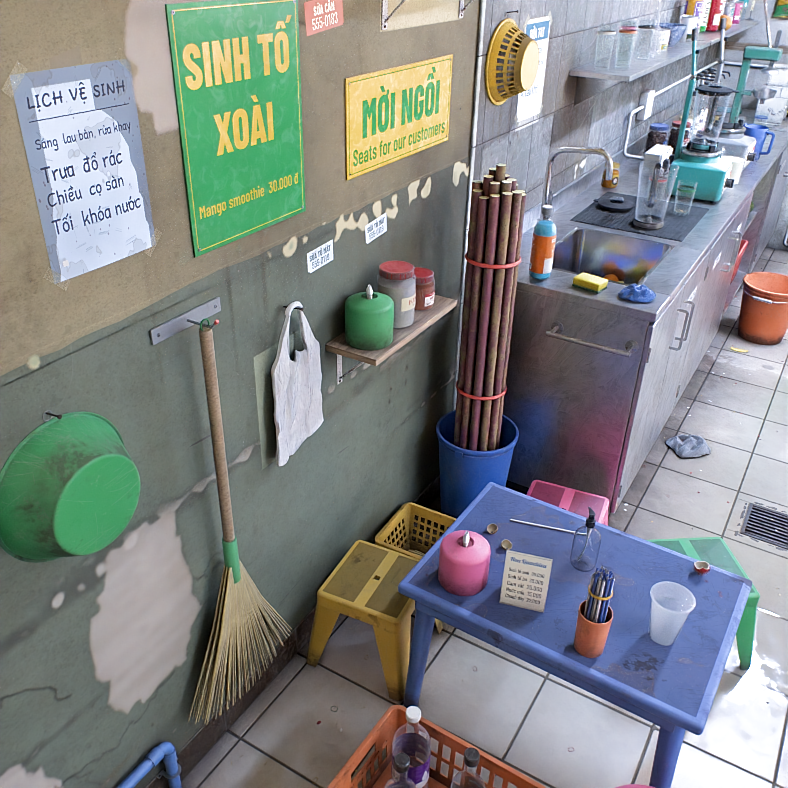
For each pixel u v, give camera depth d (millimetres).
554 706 2115
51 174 1141
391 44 1804
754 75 4897
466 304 2300
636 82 3592
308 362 1805
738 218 3313
